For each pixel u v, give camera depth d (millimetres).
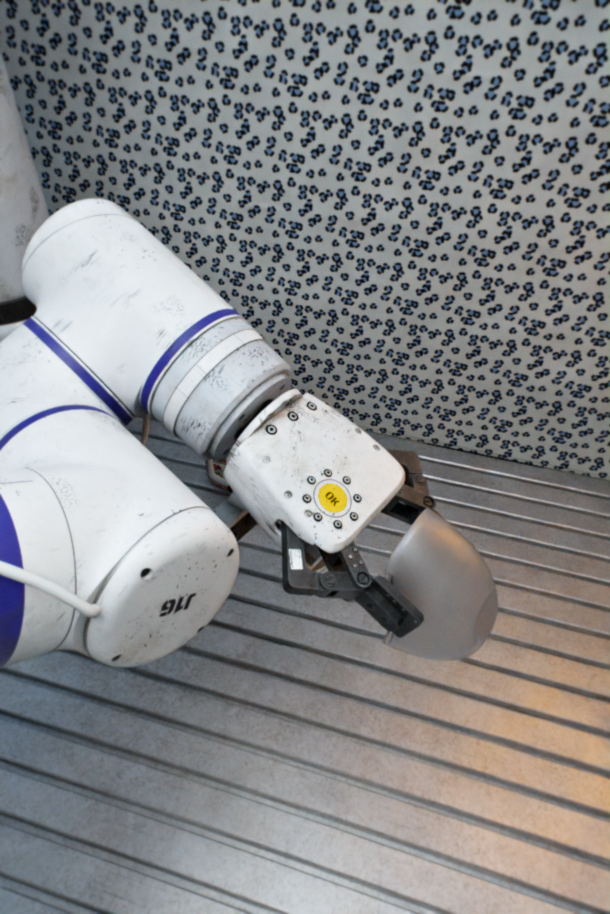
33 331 425
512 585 870
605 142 738
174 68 818
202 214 934
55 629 304
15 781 659
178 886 596
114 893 590
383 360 1005
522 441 1029
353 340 997
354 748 693
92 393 426
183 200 929
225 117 838
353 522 417
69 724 704
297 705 727
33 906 582
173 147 883
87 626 316
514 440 1032
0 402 400
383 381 1030
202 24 778
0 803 644
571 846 632
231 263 972
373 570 875
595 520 961
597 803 662
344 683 749
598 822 649
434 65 736
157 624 344
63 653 780
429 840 630
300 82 787
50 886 593
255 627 802
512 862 619
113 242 440
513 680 760
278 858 625
